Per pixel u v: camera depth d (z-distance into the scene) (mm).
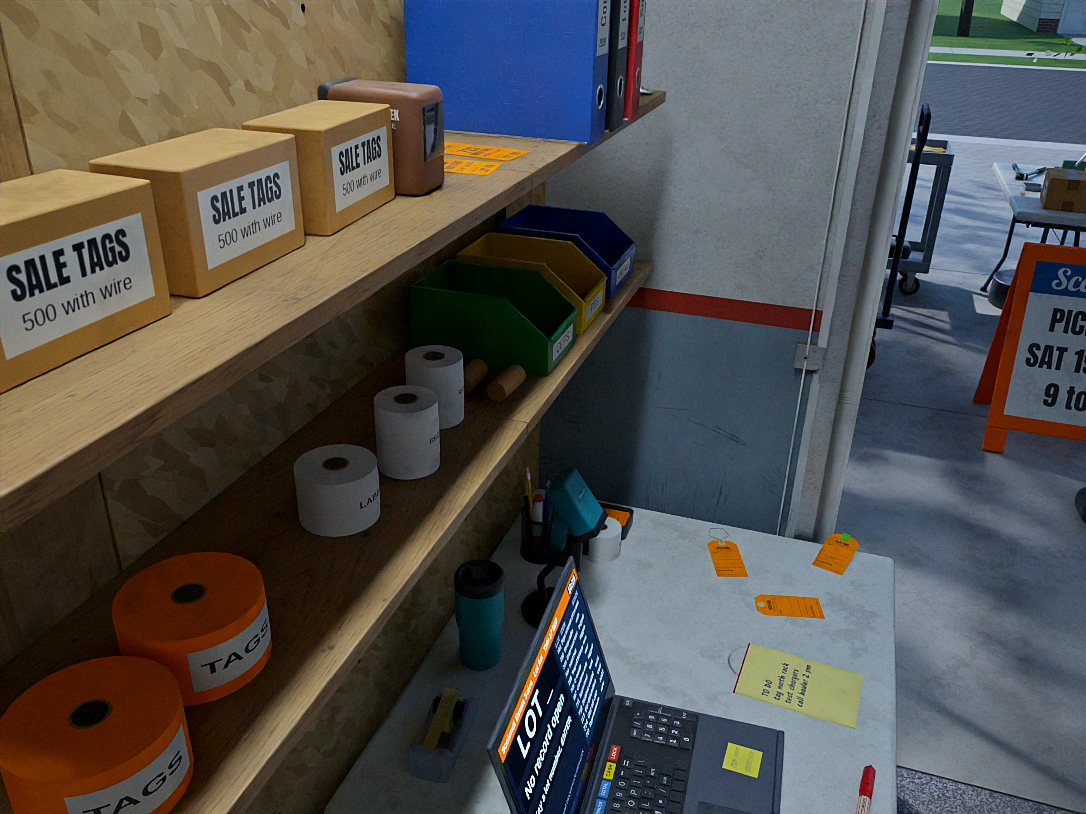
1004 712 2484
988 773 2297
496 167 993
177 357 527
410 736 1397
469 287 1360
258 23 916
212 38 856
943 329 5019
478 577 1474
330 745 1337
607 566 1792
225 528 899
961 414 4092
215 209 612
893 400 4204
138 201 543
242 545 875
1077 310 3608
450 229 799
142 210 547
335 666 732
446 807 1284
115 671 635
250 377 1000
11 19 655
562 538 1583
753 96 1668
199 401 511
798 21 1594
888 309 4348
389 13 1157
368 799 1293
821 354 1811
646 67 1706
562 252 1462
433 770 1309
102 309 532
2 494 396
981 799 2226
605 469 2101
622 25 1167
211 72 862
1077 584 3000
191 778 632
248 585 722
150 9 778
